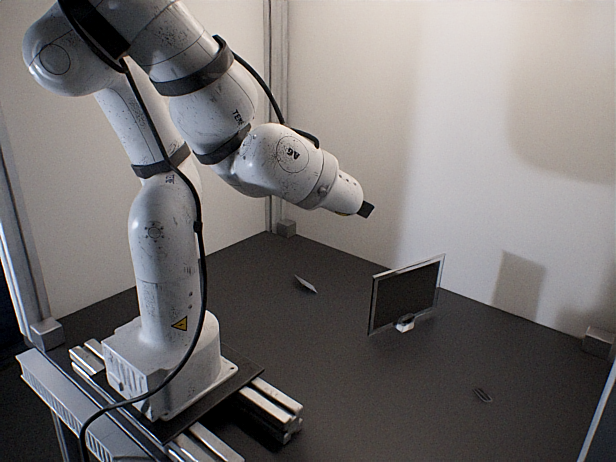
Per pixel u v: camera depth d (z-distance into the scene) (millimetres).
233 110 490
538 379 753
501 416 679
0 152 685
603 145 741
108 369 635
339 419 664
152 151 629
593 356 811
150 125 573
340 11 962
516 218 862
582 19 710
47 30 450
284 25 1048
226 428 644
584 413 690
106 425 648
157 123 620
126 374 595
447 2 824
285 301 940
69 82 469
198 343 620
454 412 683
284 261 1098
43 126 754
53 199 799
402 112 942
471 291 966
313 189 547
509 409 692
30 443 1645
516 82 793
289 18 1049
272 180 525
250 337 830
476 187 892
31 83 724
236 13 986
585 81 731
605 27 696
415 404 695
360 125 1015
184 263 572
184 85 472
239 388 654
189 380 608
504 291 920
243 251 1141
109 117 617
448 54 850
